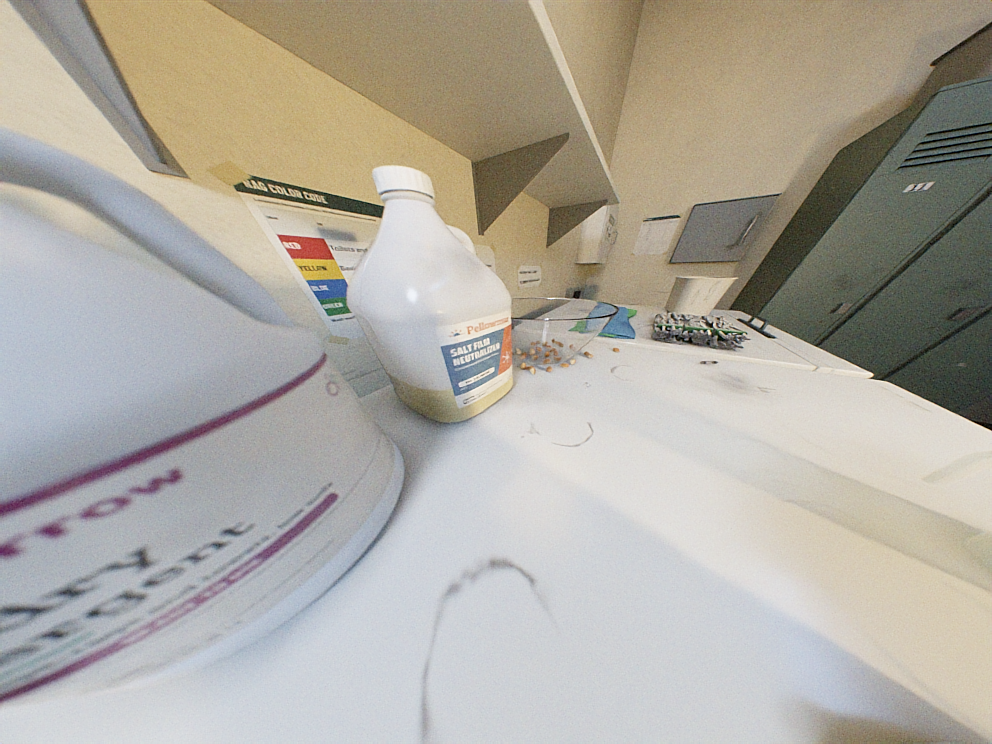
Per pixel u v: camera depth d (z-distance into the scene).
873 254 0.838
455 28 0.215
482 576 0.123
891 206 0.764
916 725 0.081
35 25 0.146
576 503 0.161
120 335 0.050
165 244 0.080
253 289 0.102
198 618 0.074
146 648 0.068
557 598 0.114
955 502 0.157
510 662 0.096
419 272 0.150
